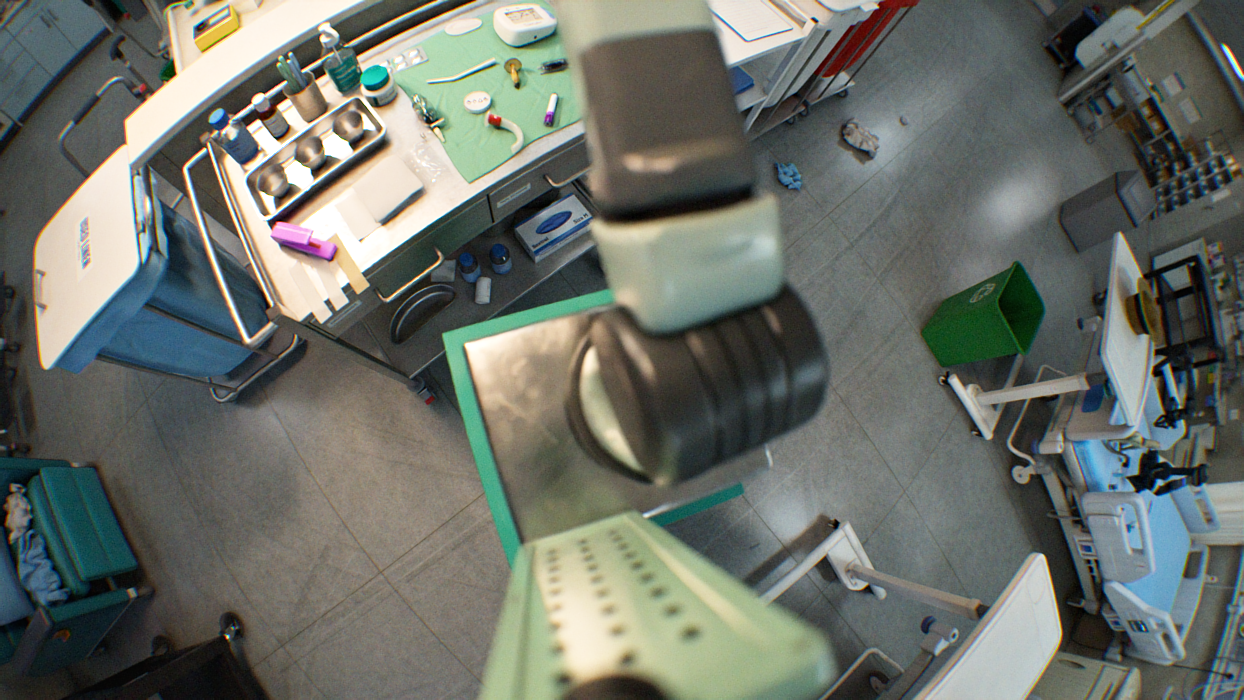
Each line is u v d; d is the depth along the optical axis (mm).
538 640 170
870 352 1793
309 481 1327
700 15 176
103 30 1396
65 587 628
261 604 1179
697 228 197
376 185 650
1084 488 1280
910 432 1750
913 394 1793
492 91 744
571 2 172
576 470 390
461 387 618
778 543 1554
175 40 602
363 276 638
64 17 966
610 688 88
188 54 629
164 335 794
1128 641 1140
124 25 1510
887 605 1566
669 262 199
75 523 765
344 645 1214
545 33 776
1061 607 1734
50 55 1060
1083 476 1278
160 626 1025
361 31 736
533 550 343
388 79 670
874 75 2268
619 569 242
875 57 2329
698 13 175
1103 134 3379
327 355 1430
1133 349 1014
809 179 1938
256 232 618
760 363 227
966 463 1778
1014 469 1787
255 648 1126
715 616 150
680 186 189
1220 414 1433
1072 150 2858
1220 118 2144
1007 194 2306
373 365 959
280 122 630
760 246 212
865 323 1819
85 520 821
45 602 515
